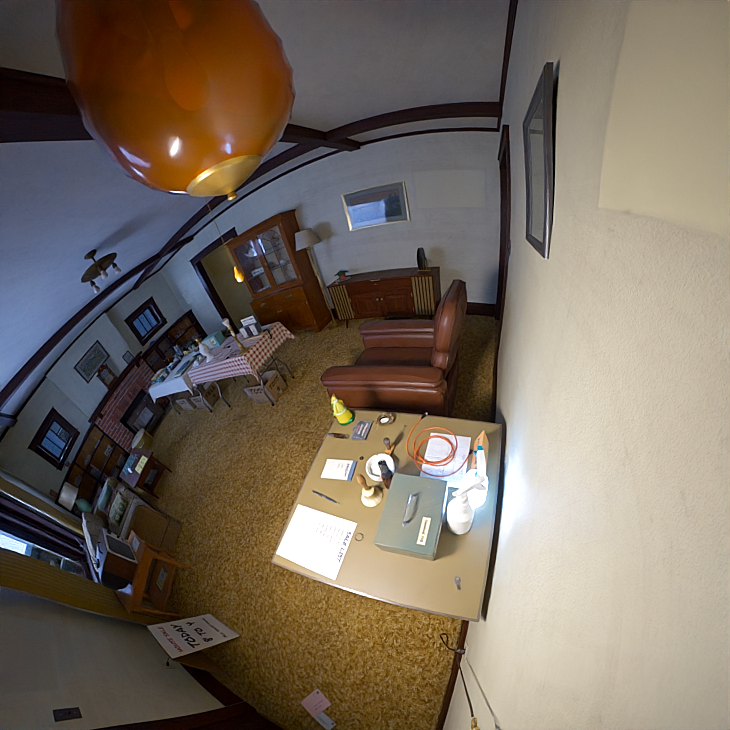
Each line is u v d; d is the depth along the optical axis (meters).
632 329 0.139
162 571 1.358
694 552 0.077
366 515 0.865
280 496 1.803
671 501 0.104
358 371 1.412
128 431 2.408
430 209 1.653
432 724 0.992
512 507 0.658
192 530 1.757
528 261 0.571
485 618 0.703
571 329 0.290
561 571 0.263
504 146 0.451
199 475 2.066
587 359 0.243
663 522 0.110
